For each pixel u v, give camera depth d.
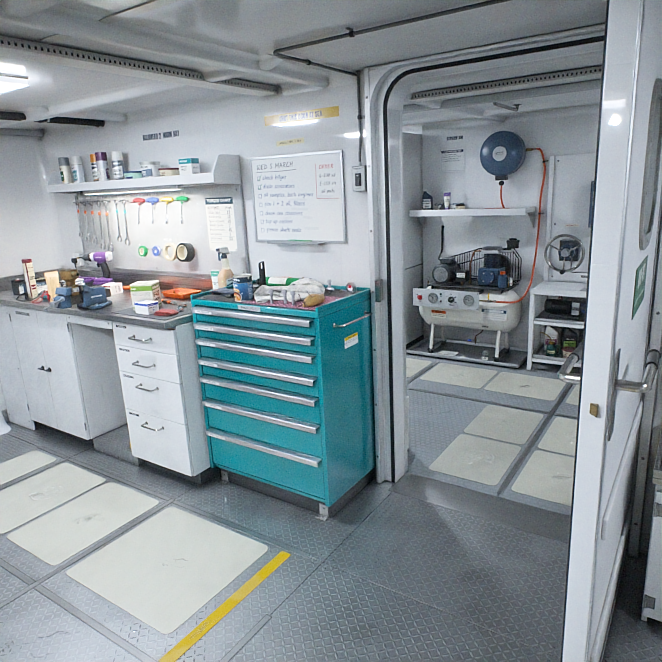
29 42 1.667
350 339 2.453
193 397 2.738
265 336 2.378
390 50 2.035
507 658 1.736
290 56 2.007
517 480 2.750
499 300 4.370
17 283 3.448
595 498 1.199
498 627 1.858
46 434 3.569
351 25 1.693
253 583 2.121
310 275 2.780
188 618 1.963
